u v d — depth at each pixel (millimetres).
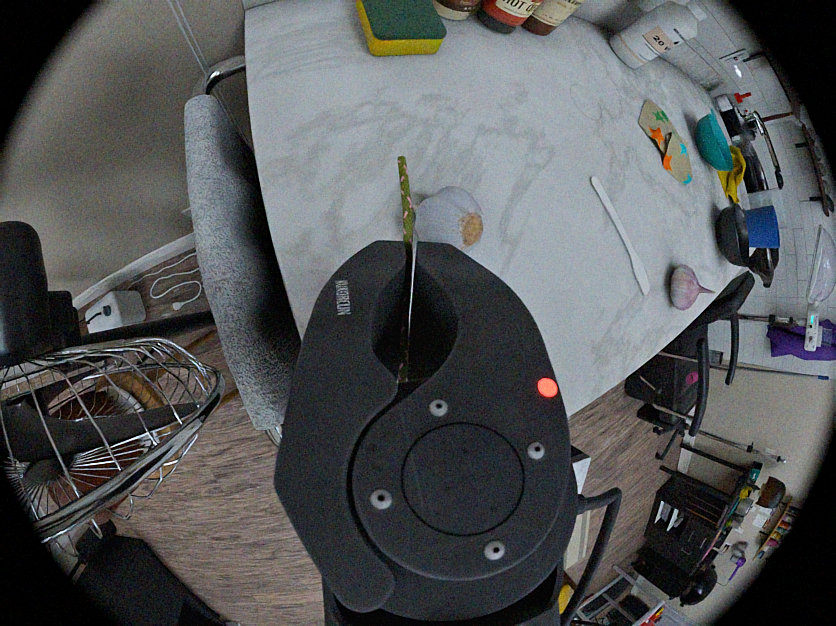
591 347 272
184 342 958
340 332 77
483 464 54
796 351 610
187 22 136
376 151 217
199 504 965
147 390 460
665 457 1704
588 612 1791
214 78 222
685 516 1356
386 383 67
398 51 208
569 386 267
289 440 55
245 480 1024
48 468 72
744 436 1079
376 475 51
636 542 1800
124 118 227
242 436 1022
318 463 52
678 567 1228
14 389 532
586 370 272
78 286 626
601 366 277
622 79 285
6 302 51
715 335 1421
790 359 706
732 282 815
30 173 124
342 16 200
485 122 236
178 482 941
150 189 454
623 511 1618
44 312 97
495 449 57
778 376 811
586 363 271
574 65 262
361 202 217
